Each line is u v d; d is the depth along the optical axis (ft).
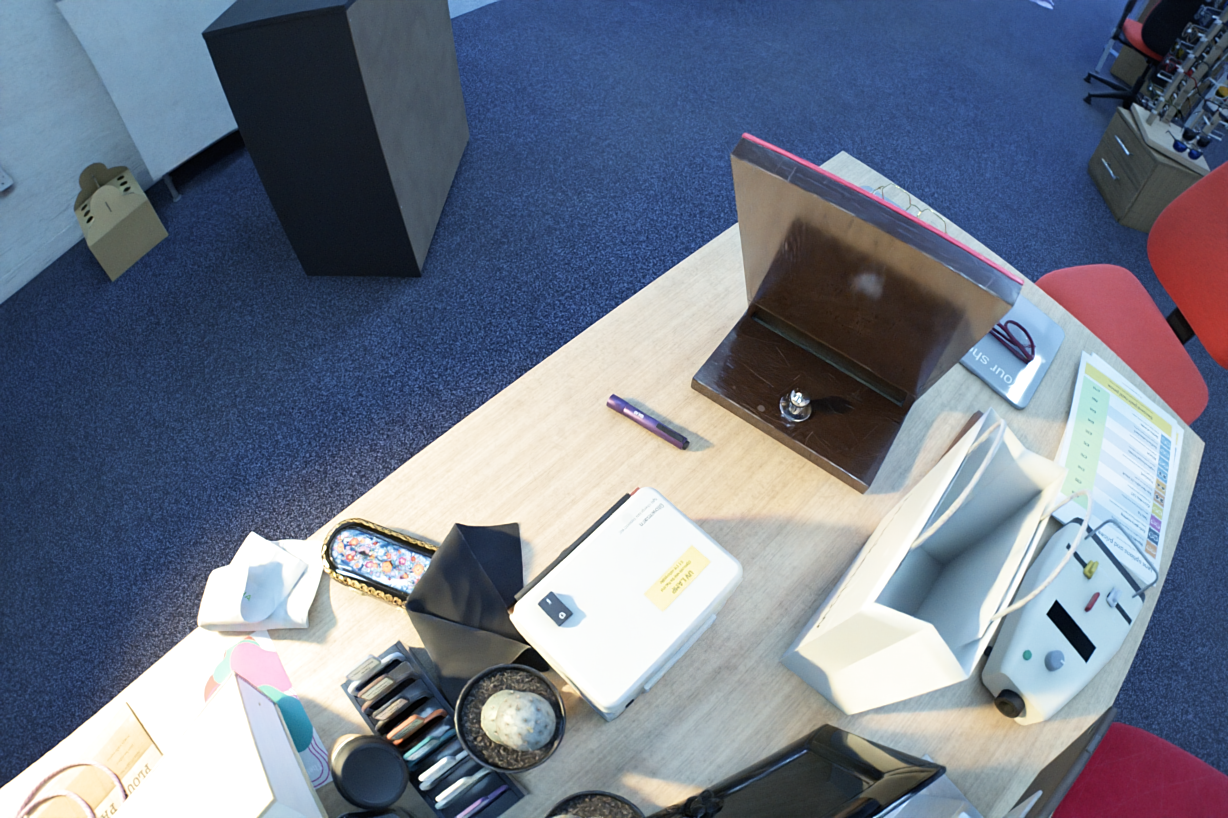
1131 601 1.751
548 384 2.443
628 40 8.493
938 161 7.198
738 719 1.809
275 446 4.929
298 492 4.720
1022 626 1.755
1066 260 6.382
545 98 7.585
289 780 1.292
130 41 4.786
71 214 6.139
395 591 1.912
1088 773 2.368
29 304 5.854
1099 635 1.698
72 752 1.555
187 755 1.417
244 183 6.798
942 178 7.007
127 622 4.011
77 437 4.886
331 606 1.962
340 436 4.997
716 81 7.901
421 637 1.826
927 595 2.001
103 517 4.476
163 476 4.730
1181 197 3.486
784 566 2.075
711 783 1.704
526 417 2.364
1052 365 2.552
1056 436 2.352
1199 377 3.619
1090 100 8.775
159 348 5.463
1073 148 7.828
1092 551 1.865
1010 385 2.445
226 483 4.730
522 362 5.410
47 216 5.855
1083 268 4.137
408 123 5.064
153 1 4.692
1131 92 8.463
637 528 1.759
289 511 4.631
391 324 5.615
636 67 8.046
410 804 1.637
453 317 5.662
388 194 5.014
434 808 1.558
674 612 1.635
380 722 1.613
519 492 2.205
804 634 1.817
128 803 1.369
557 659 1.569
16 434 4.863
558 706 1.548
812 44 8.704
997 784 1.634
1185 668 3.836
